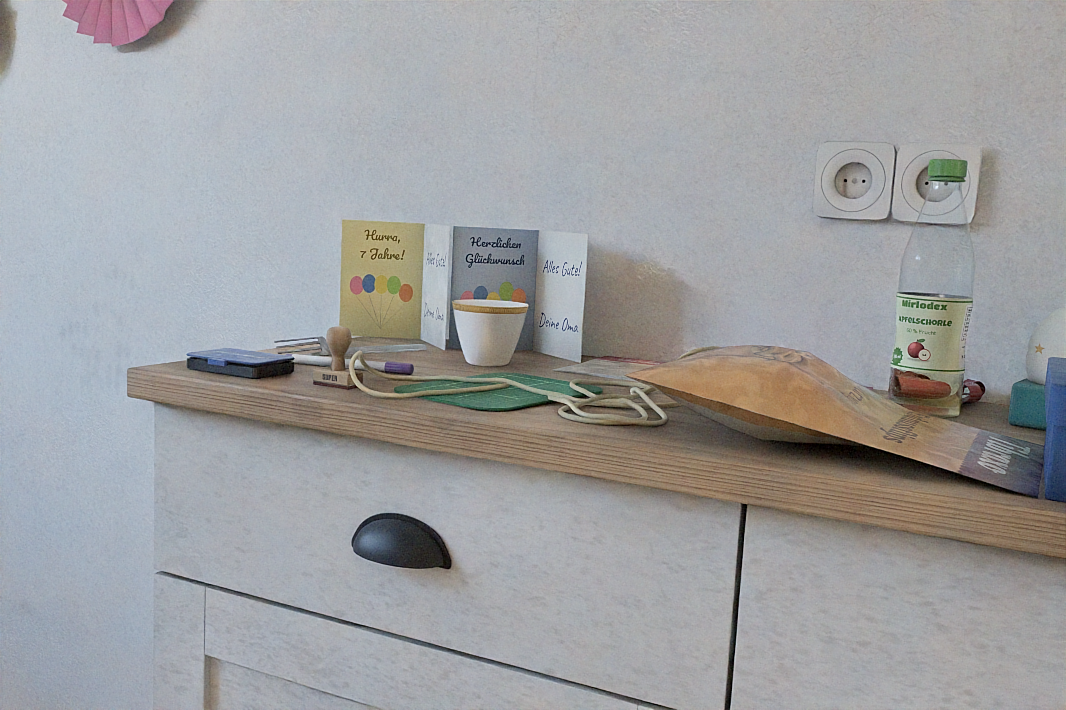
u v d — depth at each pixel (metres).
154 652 1.091
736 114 1.192
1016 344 1.083
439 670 0.929
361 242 1.356
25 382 1.784
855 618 0.759
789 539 0.775
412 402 0.929
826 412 0.781
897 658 0.748
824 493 0.735
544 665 0.880
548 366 1.189
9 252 1.771
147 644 1.710
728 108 1.195
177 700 1.082
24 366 1.781
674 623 0.823
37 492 1.797
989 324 1.093
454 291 1.289
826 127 1.149
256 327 1.542
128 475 1.692
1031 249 1.069
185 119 1.566
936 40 1.090
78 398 1.728
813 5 1.143
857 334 1.155
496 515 0.887
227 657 1.045
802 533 0.770
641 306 1.266
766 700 0.795
